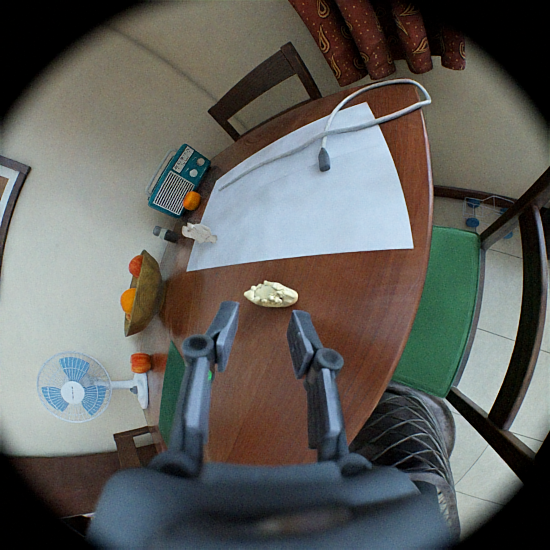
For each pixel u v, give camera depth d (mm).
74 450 290
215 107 382
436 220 590
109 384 370
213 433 192
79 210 321
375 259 122
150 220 530
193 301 303
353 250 136
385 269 116
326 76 300
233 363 196
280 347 160
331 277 144
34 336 245
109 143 305
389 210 120
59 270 312
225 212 307
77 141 218
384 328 107
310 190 182
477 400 316
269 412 147
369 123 138
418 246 101
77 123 184
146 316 361
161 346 388
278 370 155
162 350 377
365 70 195
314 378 73
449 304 245
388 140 126
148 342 496
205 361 60
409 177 110
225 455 167
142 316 348
